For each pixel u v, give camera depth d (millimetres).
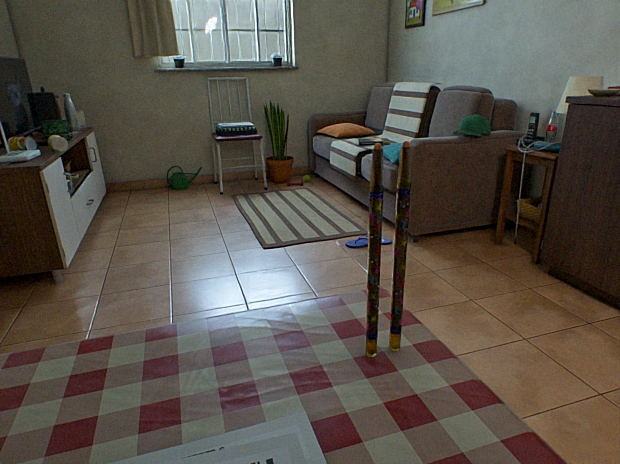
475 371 1473
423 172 2391
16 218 1974
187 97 3782
